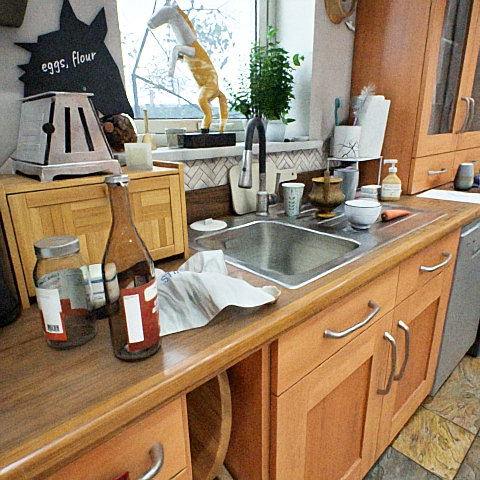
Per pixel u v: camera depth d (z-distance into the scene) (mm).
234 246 1115
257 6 1449
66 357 494
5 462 340
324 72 1490
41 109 649
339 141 1493
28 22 767
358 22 1548
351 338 831
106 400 415
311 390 751
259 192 1219
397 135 1529
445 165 1753
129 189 719
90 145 768
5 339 540
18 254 606
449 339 1465
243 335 539
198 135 1132
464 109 1767
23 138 721
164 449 492
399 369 1147
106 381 446
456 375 1764
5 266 557
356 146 1489
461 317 1528
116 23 890
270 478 743
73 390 431
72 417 391
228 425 666
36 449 353
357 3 1534
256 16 1464
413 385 1297
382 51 1500
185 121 1323
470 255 1405
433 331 1310
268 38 1404
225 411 664
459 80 1658
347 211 1069
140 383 441
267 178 1348
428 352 1340
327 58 1483
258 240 1183
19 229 599
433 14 1336
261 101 1328
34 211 611
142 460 469
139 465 467
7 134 784
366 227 1073
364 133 1519
